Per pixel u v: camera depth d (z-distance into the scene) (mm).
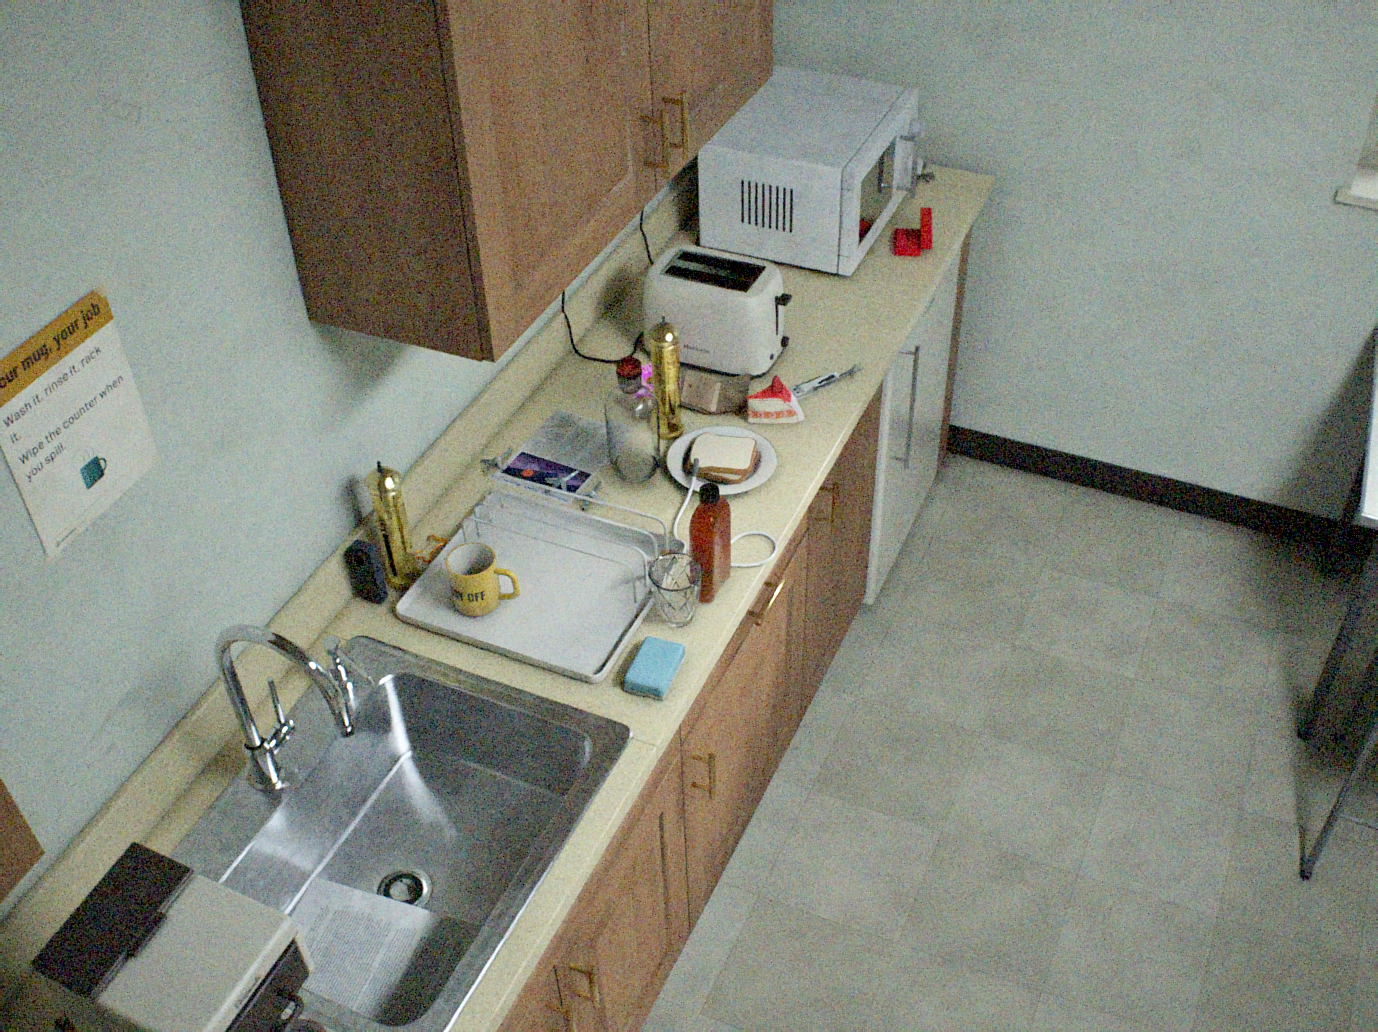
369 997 1933
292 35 1711
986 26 3160
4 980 1728
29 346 1548
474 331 1908
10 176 1457
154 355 1754
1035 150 3305
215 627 2021
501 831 2154
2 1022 1718
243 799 1998
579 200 2039
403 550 2278
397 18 1628
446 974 1962
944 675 3350
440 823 2168
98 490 1717
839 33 3329
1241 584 3548
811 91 3144
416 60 1657
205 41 1679
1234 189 3146
